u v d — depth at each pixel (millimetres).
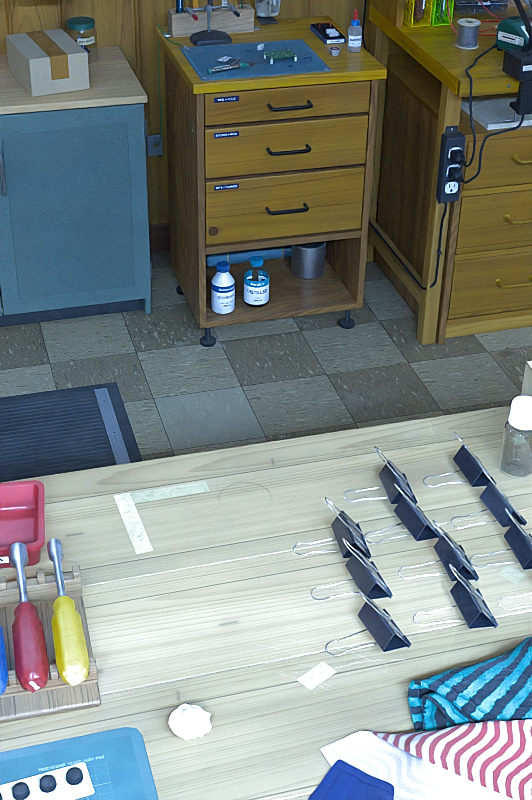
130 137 3124
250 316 3271
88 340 3323
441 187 3038
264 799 998
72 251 3250
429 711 1065
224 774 1018
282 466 1371
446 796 982
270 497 1324
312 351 3297
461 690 1055
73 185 3149
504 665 1078
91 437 2945
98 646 1136
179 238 3346
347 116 3037
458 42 3043
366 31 3569
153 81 3476
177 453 2904
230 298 3257
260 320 3286
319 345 3324
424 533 1272
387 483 1327
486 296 3290
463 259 3203
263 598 1193
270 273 3474
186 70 2931
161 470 1360
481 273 3244
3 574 1215
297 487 1340
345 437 1419
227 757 1032
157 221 3718
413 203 3367
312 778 1016
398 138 3407
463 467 1356
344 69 2958
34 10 3279
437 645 1145
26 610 1113
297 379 3181
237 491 1332
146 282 3365
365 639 1150
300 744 1045
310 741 1048
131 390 3124
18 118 3017
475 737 1006
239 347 3307
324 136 3041
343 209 3169
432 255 3182
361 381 3179
